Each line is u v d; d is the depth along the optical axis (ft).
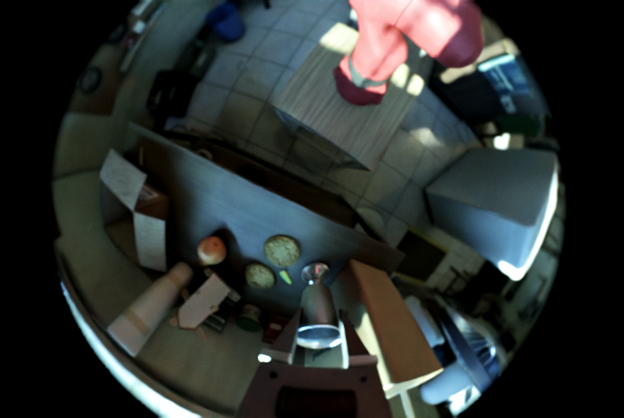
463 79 1.699
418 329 0.577
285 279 1.176
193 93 2.884
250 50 2.642
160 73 1.884
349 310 0.789
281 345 0.422
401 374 0.305
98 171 1.460
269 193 1.011
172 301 0.849
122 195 0.640
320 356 0.730
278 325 1.213
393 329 0.550
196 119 3.075
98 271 0.612
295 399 0.179
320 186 3.244
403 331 0.548
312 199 2.130
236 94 2.948
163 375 0.405
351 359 0.342
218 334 1.077
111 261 0.835
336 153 3.283
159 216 0.943
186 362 0.647
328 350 0.711
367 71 0.854
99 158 1.437
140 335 0.429
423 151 3.206
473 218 1.919
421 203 3.533
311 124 1.448
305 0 2.156
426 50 0.421
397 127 1.427
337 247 1.105
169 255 1.181
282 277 1.175
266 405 0.168
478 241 1.917
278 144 3.250
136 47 0.835
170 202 1.039
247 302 1.281
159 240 0.809
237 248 1.123
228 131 3.170
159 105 2.123
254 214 1.049
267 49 2.650
